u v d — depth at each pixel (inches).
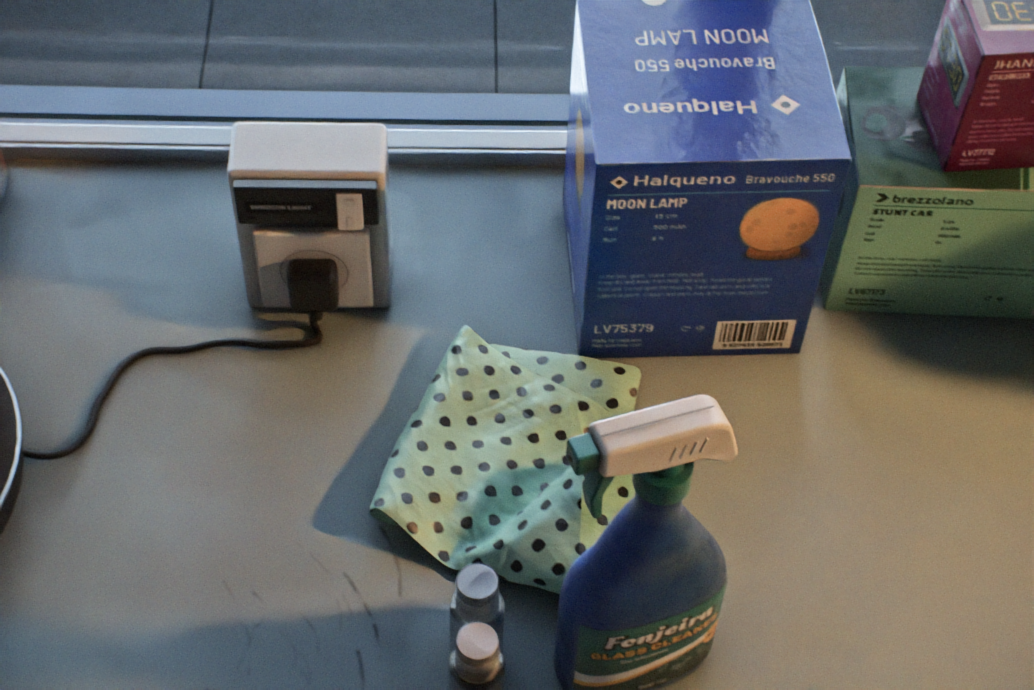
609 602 37.84
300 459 45.94
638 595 37.81
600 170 42.32
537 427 46.32
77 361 47.93
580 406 46.79
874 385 48.23
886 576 44.11
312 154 45.37
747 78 44.38
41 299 49.39
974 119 44.63
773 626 43.03
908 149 46.74
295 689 41.49
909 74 48.78
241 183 44.79
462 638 38.15
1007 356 49.09
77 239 50.97
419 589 43.39
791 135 43.01
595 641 38.76
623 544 37.02
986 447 46.94
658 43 45.20
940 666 42.48
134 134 52.98
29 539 44.09
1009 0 44.21
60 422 46.54
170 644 42.21
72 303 49.33
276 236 46.28
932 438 47.07
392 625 42.70
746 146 42.70
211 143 52.85
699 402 34.51
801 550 44.53
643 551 36.83
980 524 45.27
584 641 38.89
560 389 47.16
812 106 43.74
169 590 43.20
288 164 45.09
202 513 44.72
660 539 36.64
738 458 46.40
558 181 53.24
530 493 45.14
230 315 49.21
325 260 46.77
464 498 44.57
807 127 43.22
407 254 51.00
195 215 51.78
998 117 44.65
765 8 46.28
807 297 46.85
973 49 43.48
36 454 45.24
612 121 43.16
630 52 44.93
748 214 43.97
